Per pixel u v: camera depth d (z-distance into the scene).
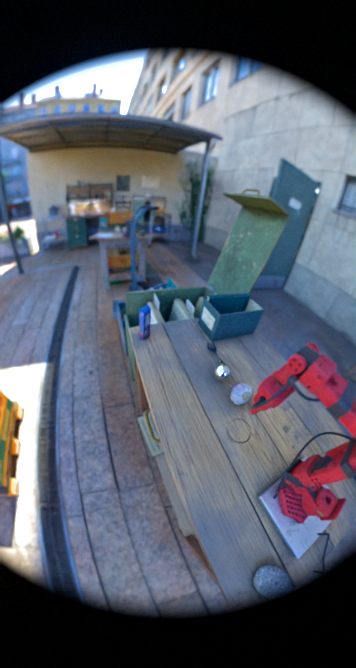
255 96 1.808
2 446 0.604
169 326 0.637
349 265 1.817
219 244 4.805
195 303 1.030
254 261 0.681
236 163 3.228
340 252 1.897
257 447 0.334
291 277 2.892
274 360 0.554
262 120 2.052
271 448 0.330
